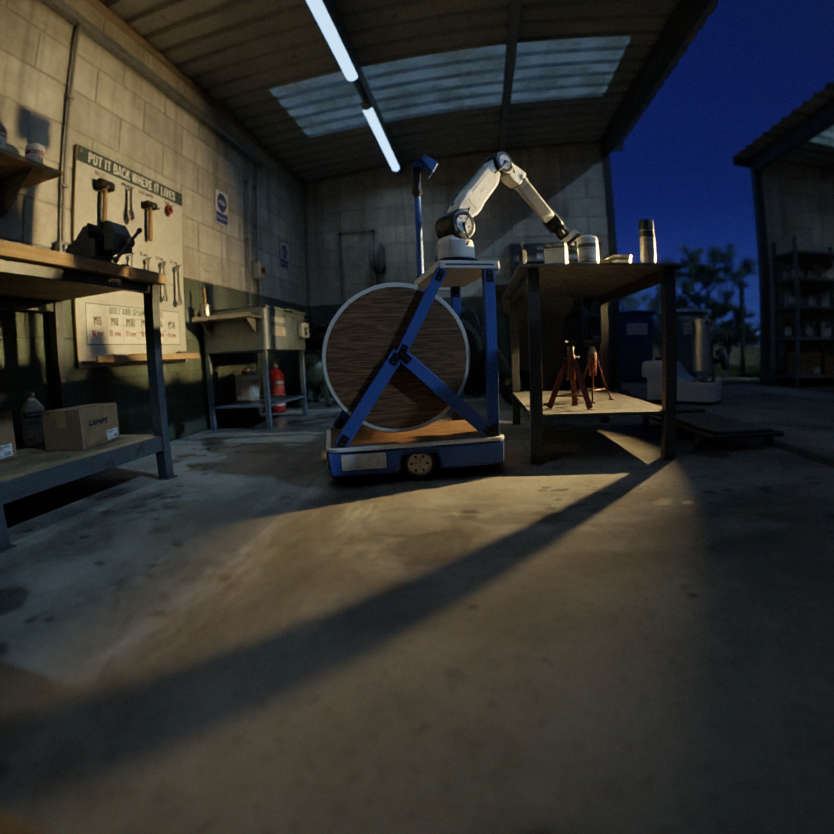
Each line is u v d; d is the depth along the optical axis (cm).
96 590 93.2
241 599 93.0
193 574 104.1
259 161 415.1
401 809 43.7
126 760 47.8
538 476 181.6
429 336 181.4
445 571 105.0
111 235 151.0
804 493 133.7
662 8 263.3
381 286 176.1
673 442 193.2
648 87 348.7
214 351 334.0
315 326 504.1
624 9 267.9
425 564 109.0
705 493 145.2
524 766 49.0
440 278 175.2
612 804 41.7
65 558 109.3
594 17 282.1
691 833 36.0
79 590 92.5
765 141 455.1
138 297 262.7
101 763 46.6
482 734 55.0
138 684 63.3
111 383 243.3
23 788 39.9
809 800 35.6
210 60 284.8
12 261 116.9
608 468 186.9
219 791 45.0
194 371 329.5
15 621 76.7
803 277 467.1
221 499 165.5
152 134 265.8
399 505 154.5
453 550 116.4
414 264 548.2
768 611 73.9
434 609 88.5
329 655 74.1
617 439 245.1
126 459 170.6
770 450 195.8
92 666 66.4
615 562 102.8
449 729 56.4
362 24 275.5
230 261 380.5
